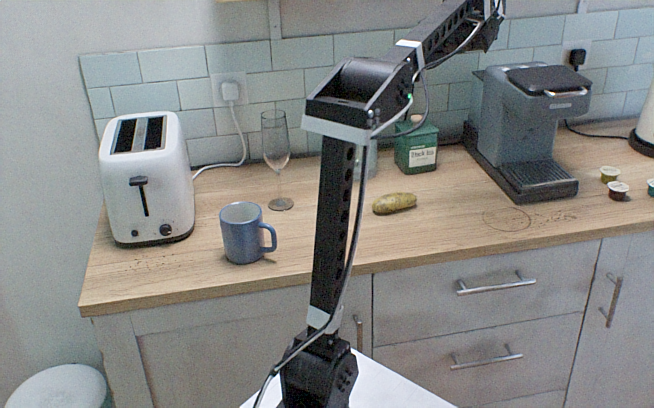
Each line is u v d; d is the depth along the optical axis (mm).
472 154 1532
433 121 1613
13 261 1567
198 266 1178
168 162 1173
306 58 1458
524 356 1421
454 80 1567
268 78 1462
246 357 1255
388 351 1321
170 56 1390
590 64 1627
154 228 1219
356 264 1170
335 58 1473
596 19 1566
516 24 1527
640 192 1373
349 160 753
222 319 1185
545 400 1518
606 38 1598
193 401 1285
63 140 1441
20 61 1336
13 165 1446
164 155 1170
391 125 1593
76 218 1545
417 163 1459
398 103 782
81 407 1532
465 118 1628
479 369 1410
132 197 1179
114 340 1156
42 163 1458
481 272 1265
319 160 1554
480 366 1406
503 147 1390
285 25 1418
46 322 1678
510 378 1449
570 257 1296
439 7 973
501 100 1337
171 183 1188
